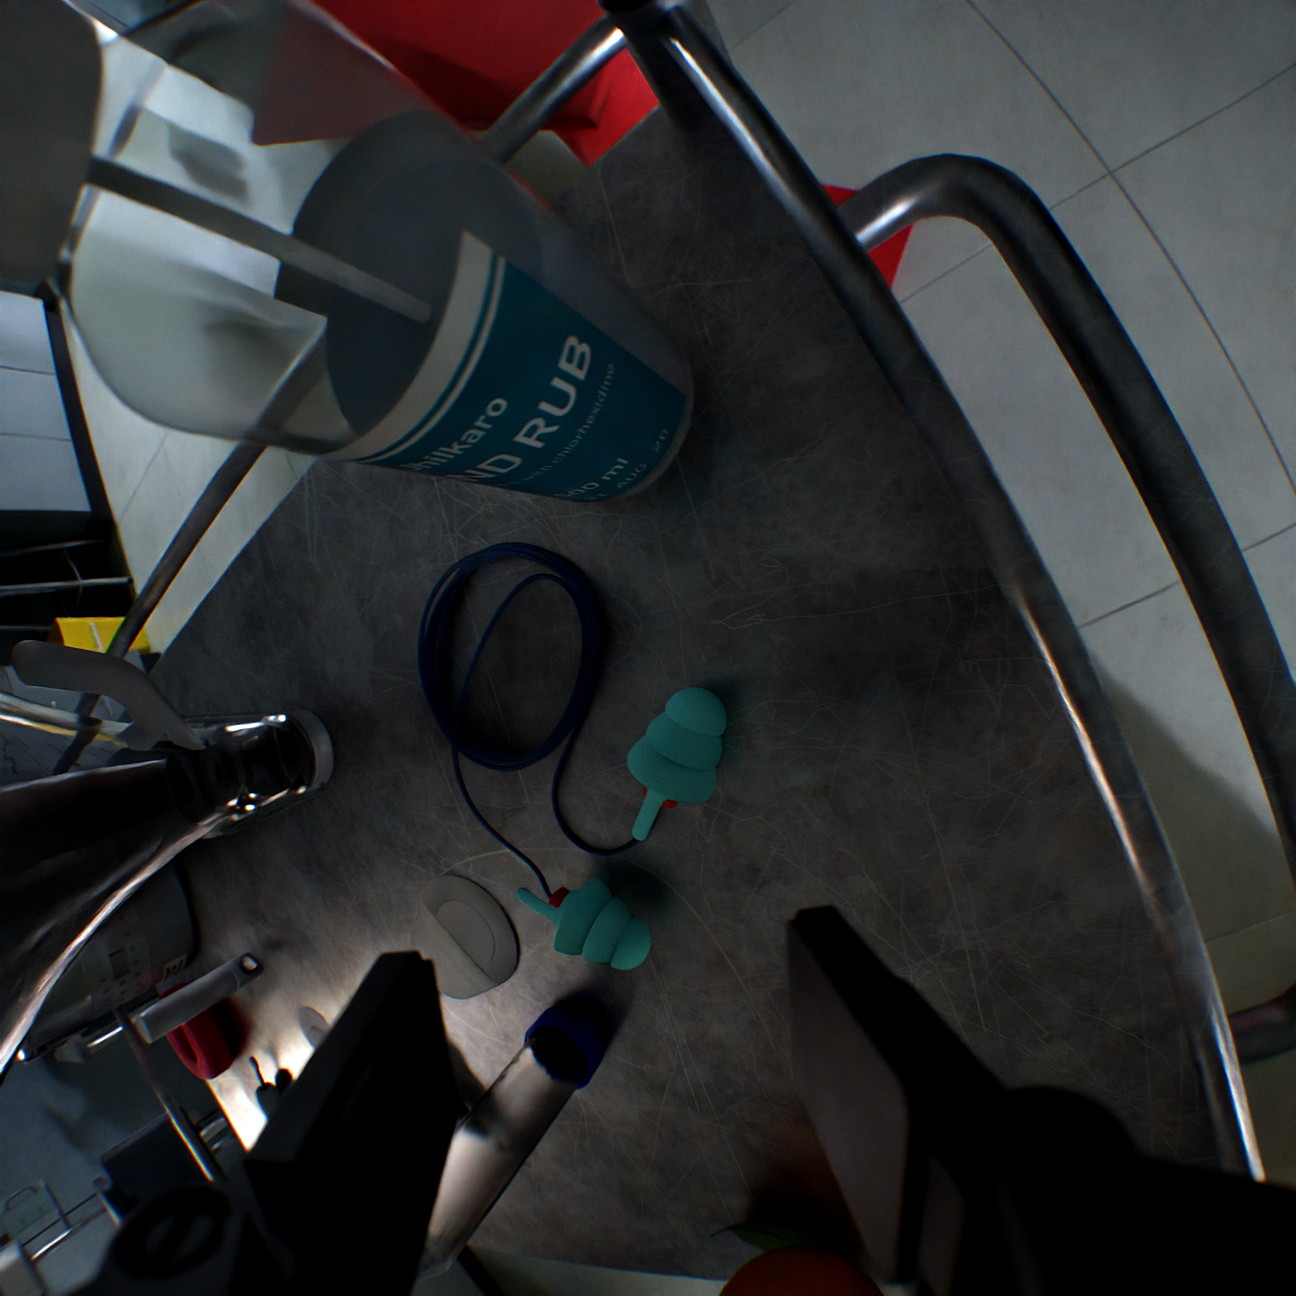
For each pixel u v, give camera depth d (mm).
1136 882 111
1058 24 667
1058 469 808
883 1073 53
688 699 170
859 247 113
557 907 208
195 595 1825
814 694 176
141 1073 1723
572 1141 260
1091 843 149
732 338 167
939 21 735
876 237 185
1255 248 633
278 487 1542
